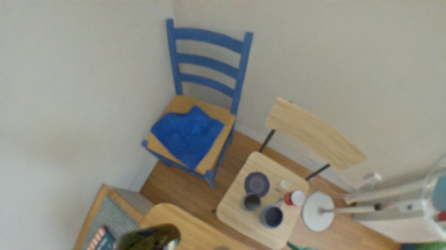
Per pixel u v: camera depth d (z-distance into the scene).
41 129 0.288
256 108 0.979
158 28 0.588
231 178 1.201
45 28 0.159
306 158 1.145
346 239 1.031
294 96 0.735
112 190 0.686
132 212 0.658
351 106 0.577
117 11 0.358
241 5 0.463
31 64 0.172
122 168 0.836
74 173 0.494
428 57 0.183
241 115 1.134
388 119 0.483
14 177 0.191
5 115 0.131
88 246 0.526
